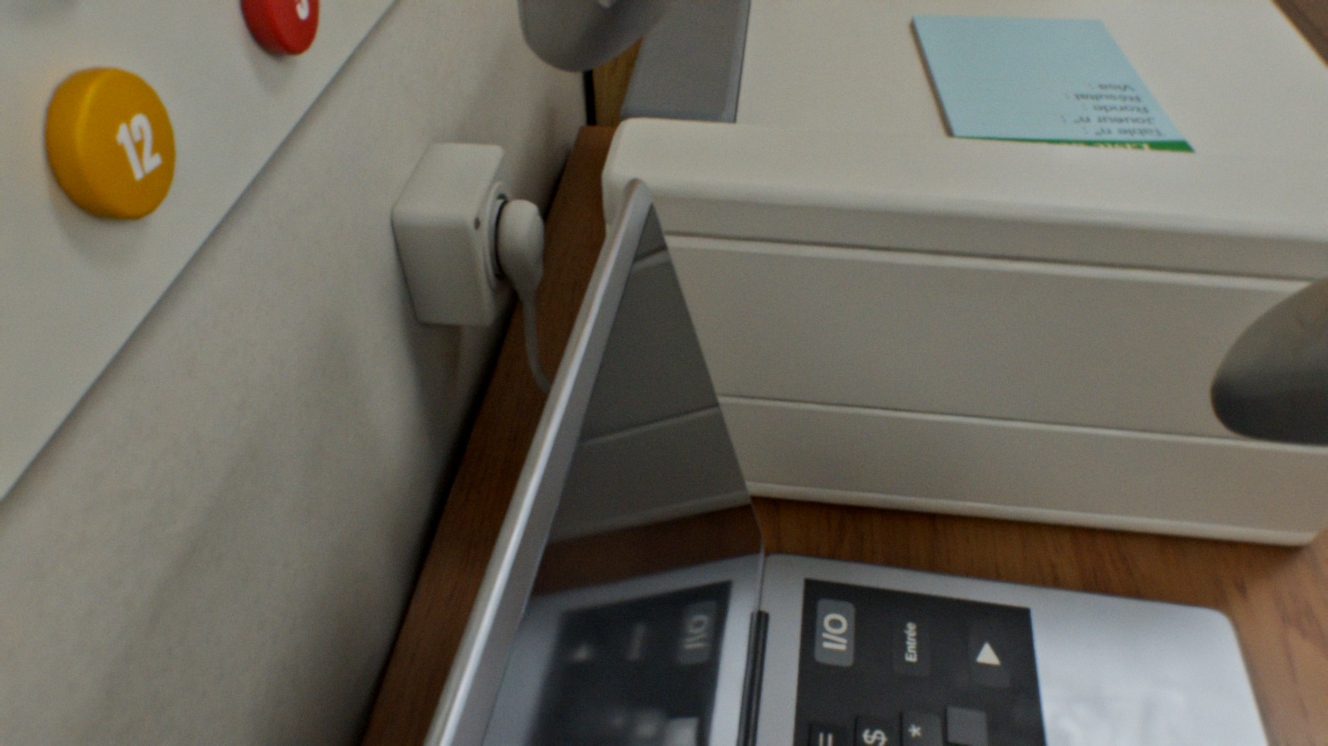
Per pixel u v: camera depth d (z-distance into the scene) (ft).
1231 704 1.320
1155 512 1.525
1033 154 1.258
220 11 0.851
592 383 0.860
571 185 2.357
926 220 1.191
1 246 0.624
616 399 0.911
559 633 0.746
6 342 0.634
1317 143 1.442
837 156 1.251
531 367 1.704
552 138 2.414
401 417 1.497
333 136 1.193
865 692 1.338
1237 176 1.222
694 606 1.101
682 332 1.147
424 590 1.510
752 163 1.237
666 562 1.016
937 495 1.558
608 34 0.375
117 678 0.846
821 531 1.585
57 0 0.658
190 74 0.814
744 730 1.280
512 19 1.968
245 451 1.036
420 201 1.409
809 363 1.384
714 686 1.153
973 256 1.225
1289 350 0.382
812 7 1.791
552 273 2.100
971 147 1.270
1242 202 1.179
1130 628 1.407
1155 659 1.370
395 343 1.450
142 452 0.859
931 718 1.304
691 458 1.139
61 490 0.760
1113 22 1.751
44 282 0.664
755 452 1.535
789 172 1.222
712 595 1.178
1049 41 1.659
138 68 0.747
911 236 1.210
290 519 1.151
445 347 1.688
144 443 0.861
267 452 1.084
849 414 1.449
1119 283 1.224
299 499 1.171
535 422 1.773
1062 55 1.620
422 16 1.465
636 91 1.377
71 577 0.779
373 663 1.453
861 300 1.292
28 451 0.660
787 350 1.371
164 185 0.740
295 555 1.171
